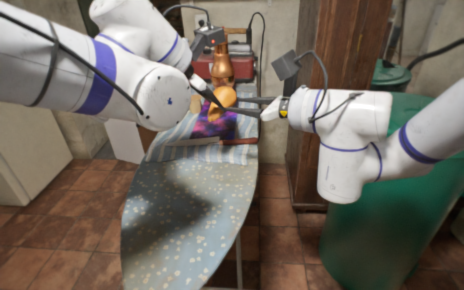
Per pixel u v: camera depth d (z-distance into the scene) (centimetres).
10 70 23.2
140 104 34.3
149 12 46.8
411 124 49.4
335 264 128.2
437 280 130.3
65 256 150.4
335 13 101.2
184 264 52.4
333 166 54.8
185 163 80.9
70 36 27.6
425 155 48.2
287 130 198.3
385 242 102.5
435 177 81.5
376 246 105.6
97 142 241.6
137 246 56.3
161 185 72.8
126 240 57.7
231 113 107.6
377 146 55.7
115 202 186.1
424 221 92.9
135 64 34.0
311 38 116.5
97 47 30.0
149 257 54.0
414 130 48.1
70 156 224.6
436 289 126.6
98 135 243.3
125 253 55.0
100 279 138.0
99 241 158.8
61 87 27.0
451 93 40.6
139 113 34.9
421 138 46.8
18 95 25.3
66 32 27.6
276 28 158.8
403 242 100.1
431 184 83.2
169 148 88.1
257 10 154.1
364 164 54.0
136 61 34.5
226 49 113.3
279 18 155.5
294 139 164.0
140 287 48.7
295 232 158.9
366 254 110.5
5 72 23.0
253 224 165.4
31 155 184.4
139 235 58.8
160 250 55.3
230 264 142.8
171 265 52.3
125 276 50.6
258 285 132.4
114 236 161.2
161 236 58.3
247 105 113.9
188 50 56.3
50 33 25.7
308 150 138.3
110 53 31.2
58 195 194.2
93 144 235.6
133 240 57.7
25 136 179.4
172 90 37.2
